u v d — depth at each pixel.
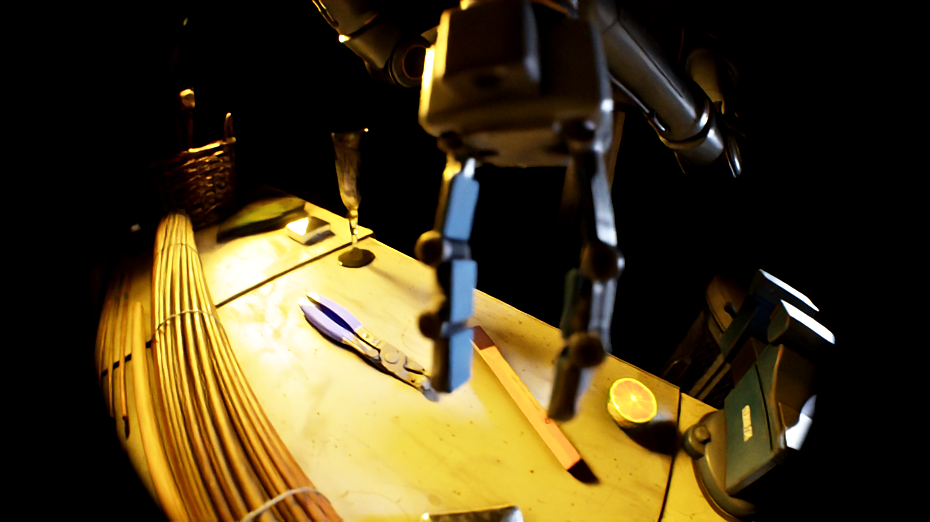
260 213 0.546
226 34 1.024
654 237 2.642
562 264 0.826
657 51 0.131
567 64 0.078
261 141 1.710
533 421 0.244
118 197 0.458
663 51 0.136
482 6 0.068
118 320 0.238
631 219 4.271
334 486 0.180
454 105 0.099
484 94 0.089
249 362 0.266
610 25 0.113
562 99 0.081
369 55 0.320
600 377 0.306
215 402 0.133
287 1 1.210
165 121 0.993
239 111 1.441
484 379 0.298
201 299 0.229
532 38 0.068
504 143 0.106
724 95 0.220
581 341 0.096
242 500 0.090
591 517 0.169
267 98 1.574
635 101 0.171
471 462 0.217
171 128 1.056
